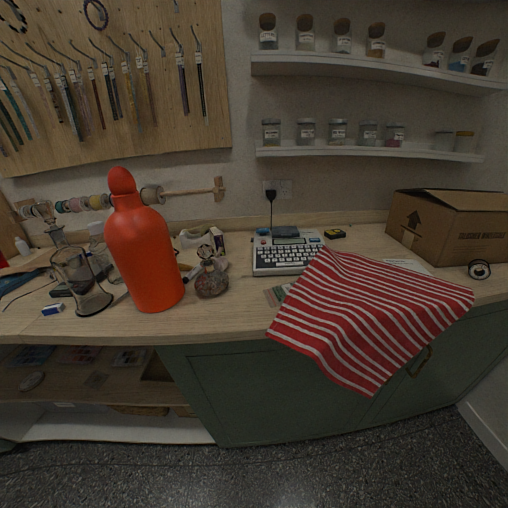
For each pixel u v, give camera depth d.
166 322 0.346
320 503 0.577
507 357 0.611
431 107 0.616
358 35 0.506
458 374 0.585
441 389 0.631
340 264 0.492
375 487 0.601
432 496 0.562
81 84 0.471
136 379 0.608
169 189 0.689
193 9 0.431
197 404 0.486
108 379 0.599
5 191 0.611
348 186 0.741
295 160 0.681
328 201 0.763
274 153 0.572
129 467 0.666
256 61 0.456
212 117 0.574
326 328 0.317
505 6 0.484
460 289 0.385
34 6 0.396
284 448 0.753
